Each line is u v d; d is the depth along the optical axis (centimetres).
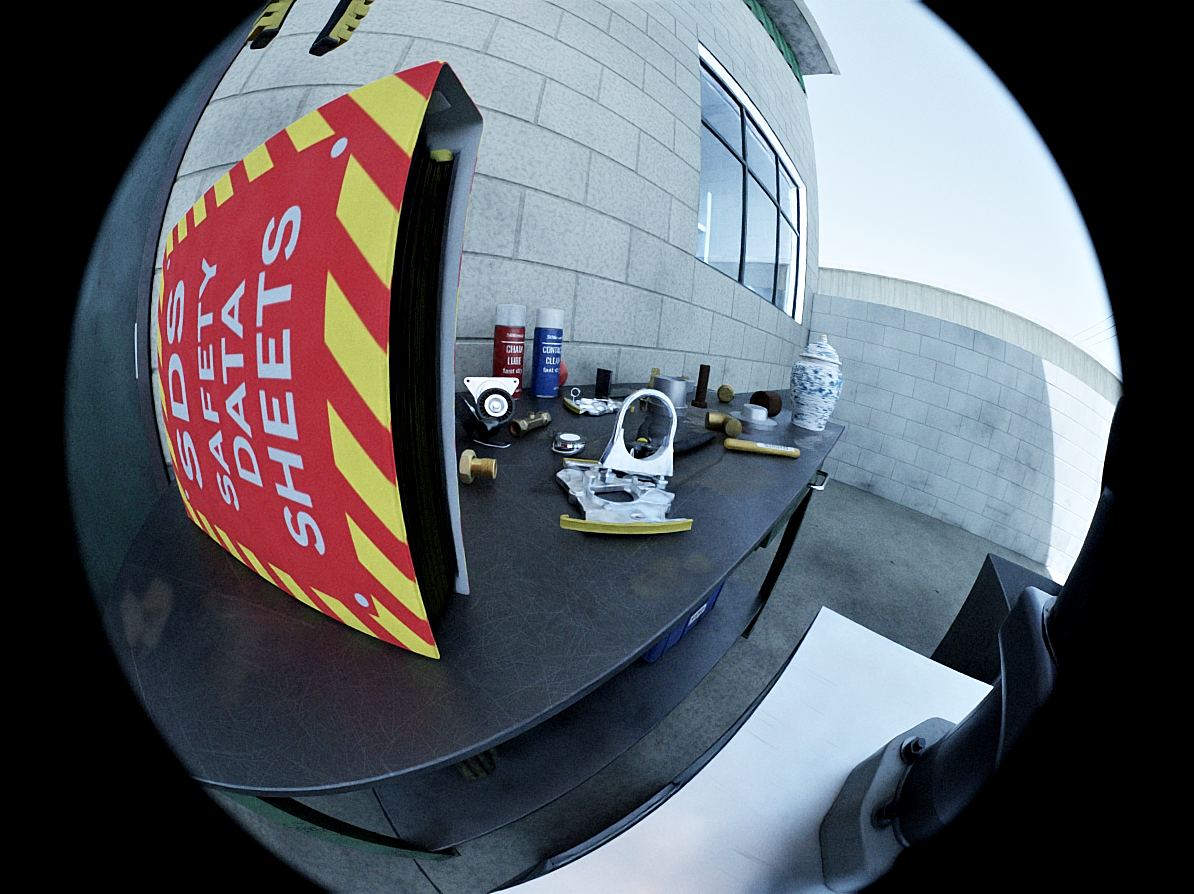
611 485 33.0
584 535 25.6
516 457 39.6
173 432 10.1
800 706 17.0
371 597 11.4
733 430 57.7
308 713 6.7
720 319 143.5
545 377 72.5
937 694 10.9
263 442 9.6
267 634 9.2
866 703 14.7
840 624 25.3
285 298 7.9
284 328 8.3
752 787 10.9
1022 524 93.9
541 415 51.2
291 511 10.4
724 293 140.9
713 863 5.4
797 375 71.8
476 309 70.0
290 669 8.3
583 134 70.8
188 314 7.8
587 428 54.4
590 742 51.8
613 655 14.7
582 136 70.9
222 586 9.9
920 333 186.5
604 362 101.5
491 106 52.3
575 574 20.9
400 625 11.8
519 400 69.5
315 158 6.4
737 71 107.0
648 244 100.0
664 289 111.3
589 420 59.4
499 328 63.4
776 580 96.1
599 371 80.5
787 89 160.6
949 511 171.1
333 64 22.1
